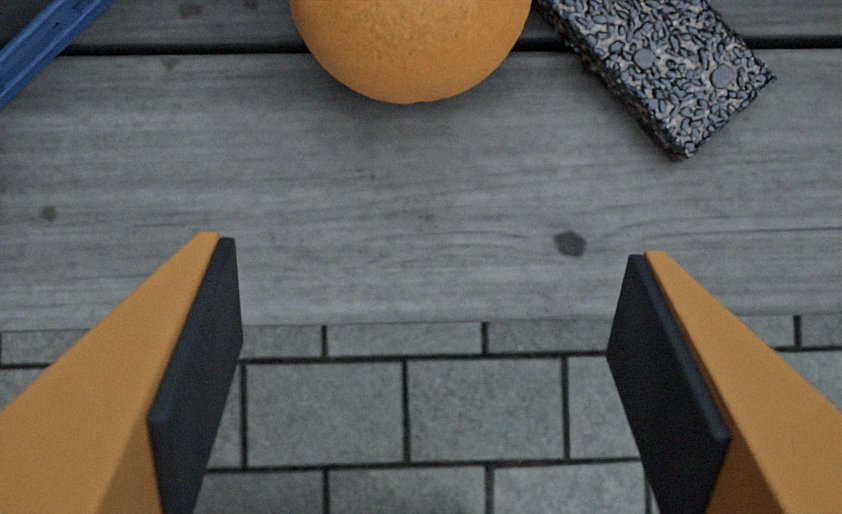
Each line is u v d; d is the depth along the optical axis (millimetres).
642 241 279
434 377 1175
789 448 68
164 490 73
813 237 281
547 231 278
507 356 1186
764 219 281
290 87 278
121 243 272
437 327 1181
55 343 1161
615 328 101
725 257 279
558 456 1174
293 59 279
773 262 280
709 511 75
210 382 85
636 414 92
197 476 80
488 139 279
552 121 280
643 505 1175
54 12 258
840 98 285
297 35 280
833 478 65
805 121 284
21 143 273
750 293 279
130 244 272
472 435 1172
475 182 278
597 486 1175
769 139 283
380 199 276
